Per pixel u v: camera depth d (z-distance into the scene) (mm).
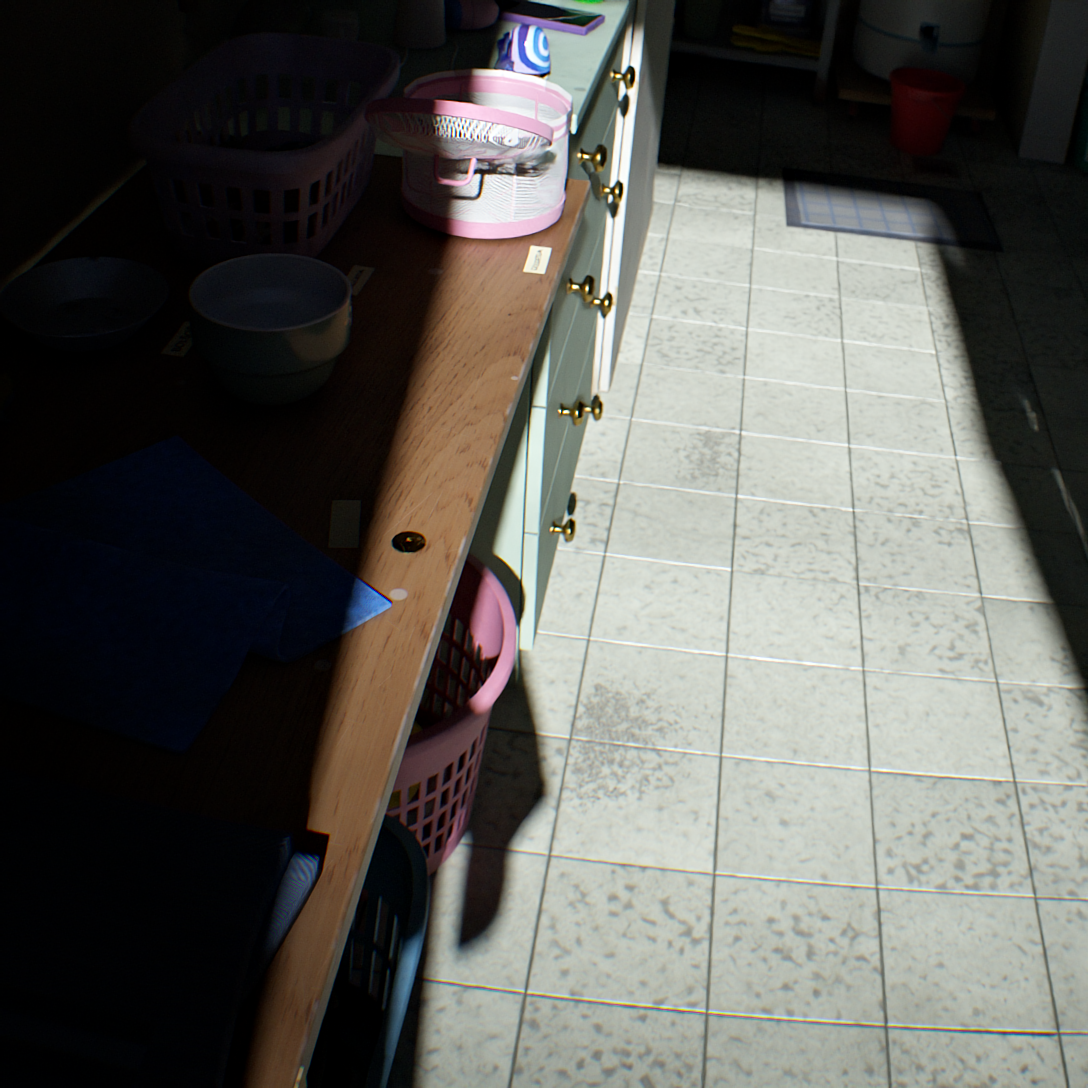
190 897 541
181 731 658
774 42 4114
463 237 1246
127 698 670
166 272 1095
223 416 926
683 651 1887
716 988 1388
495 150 1083
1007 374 2777
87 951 502
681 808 1620
